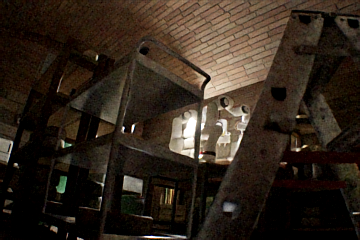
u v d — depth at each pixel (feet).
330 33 2.053
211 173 7.660
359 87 7.356
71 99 4.718
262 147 1.579
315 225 6.641
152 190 10.624
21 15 10.497
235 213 1.991
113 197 5.565
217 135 7.325
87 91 4.283
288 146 7.691
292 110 1.645
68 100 4.862
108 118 5.406
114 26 11.751
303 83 1.709
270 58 10.174
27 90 11.521
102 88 4.131
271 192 8.867
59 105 5.145
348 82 7.207
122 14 10.993
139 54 3.352
